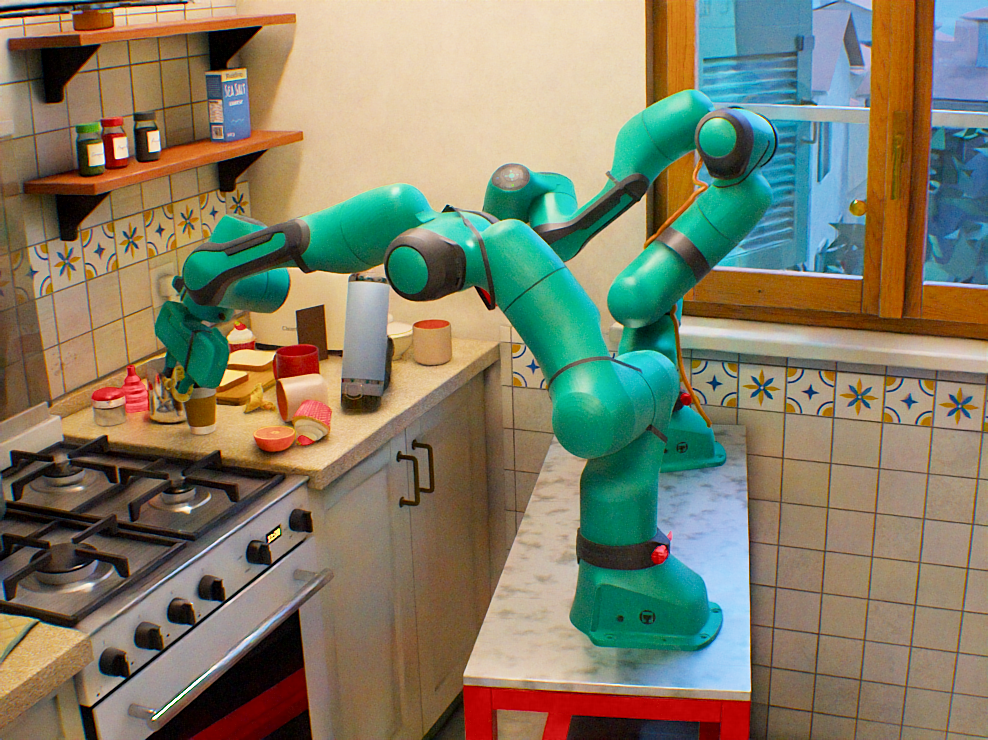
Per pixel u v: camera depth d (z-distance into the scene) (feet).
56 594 5.659
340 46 9.004
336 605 7.581
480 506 9.531
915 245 7.998
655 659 5.757
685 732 7.741
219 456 7.008
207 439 7.436
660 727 7.806
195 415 7.446
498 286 5.771
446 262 5.758
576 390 5.512
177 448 7.305
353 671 7.831
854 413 8.391
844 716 9.094
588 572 5.959
